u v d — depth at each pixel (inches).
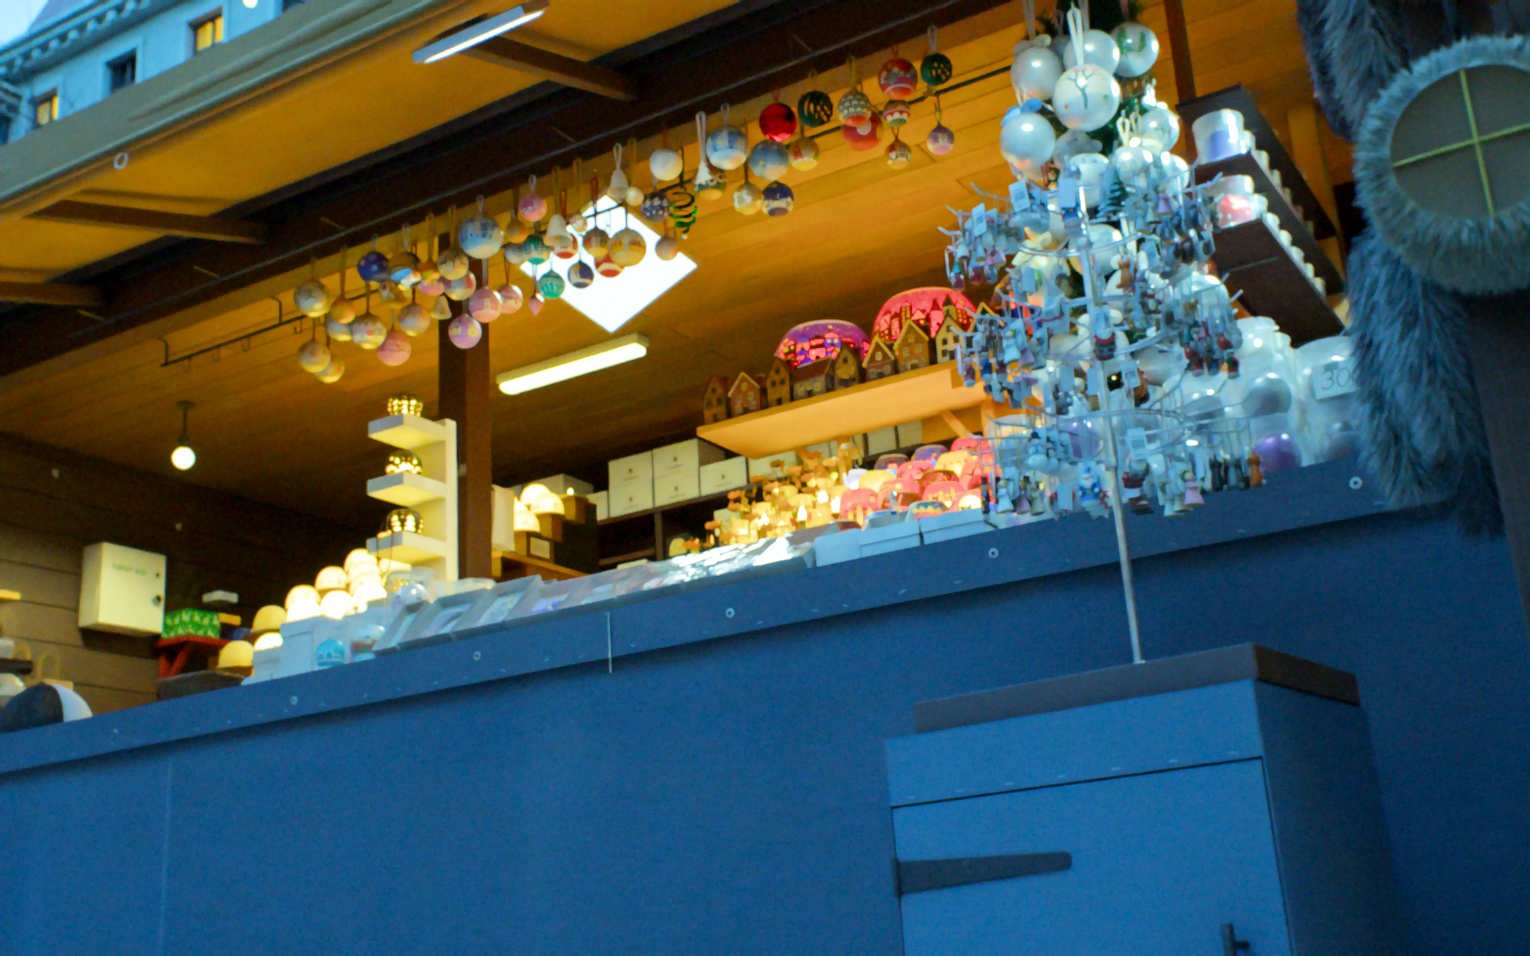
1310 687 69.79
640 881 99.84
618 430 245.60
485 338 175.03
